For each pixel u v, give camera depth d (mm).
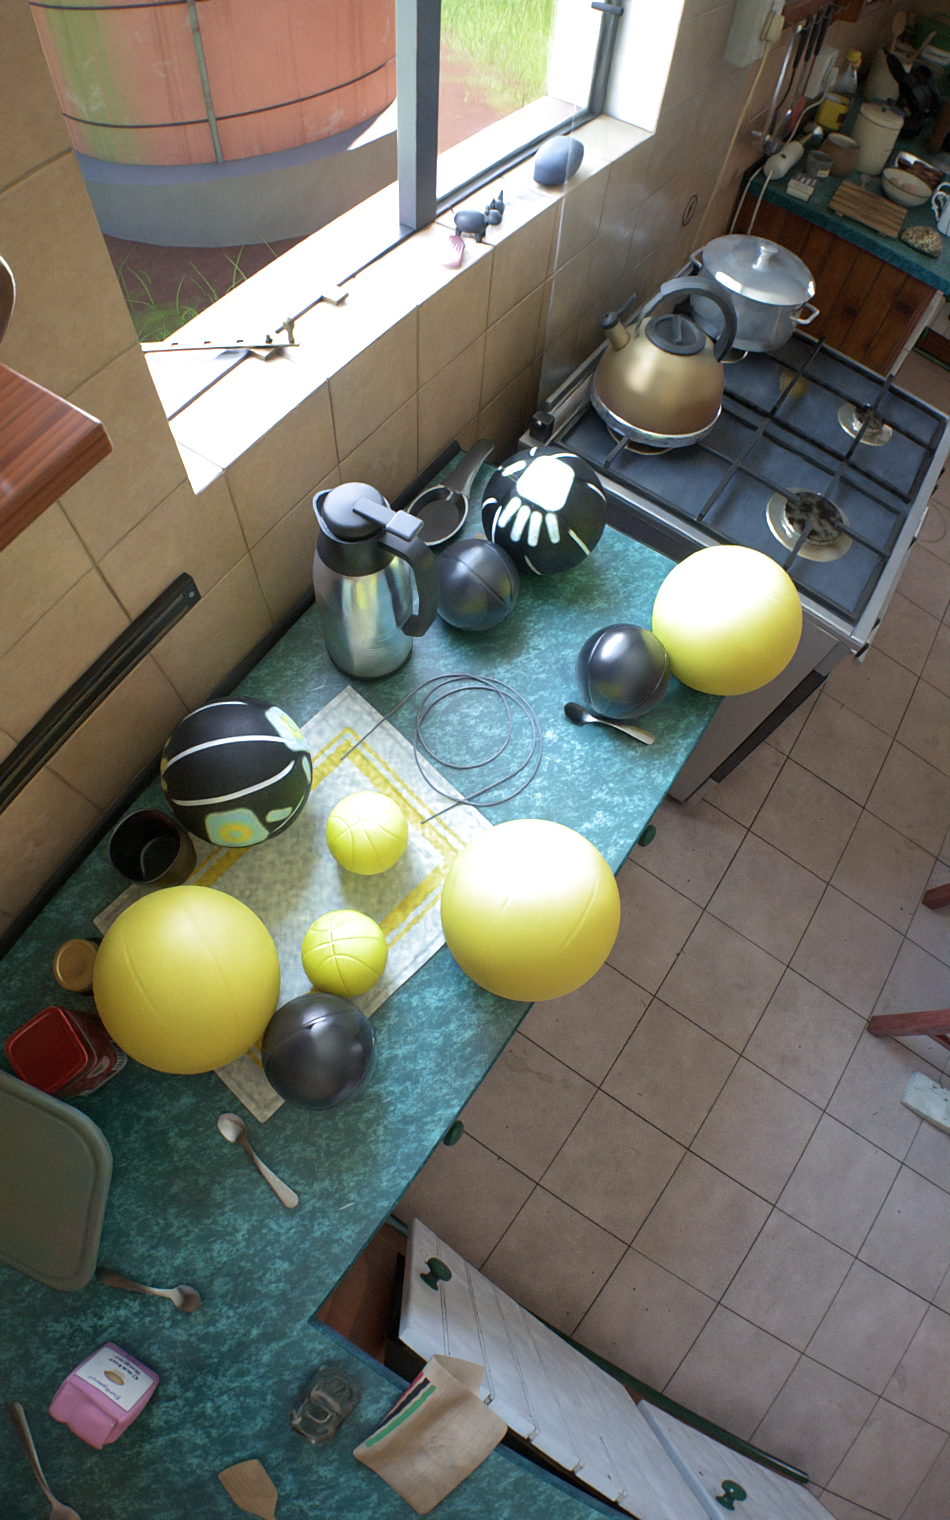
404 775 966
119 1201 764
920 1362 1409
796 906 1833
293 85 2336
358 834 834
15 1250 713
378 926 838
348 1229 767
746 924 1813
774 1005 1739
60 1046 722
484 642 1048
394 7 2392
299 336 829
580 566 1104
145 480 659
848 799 1949
